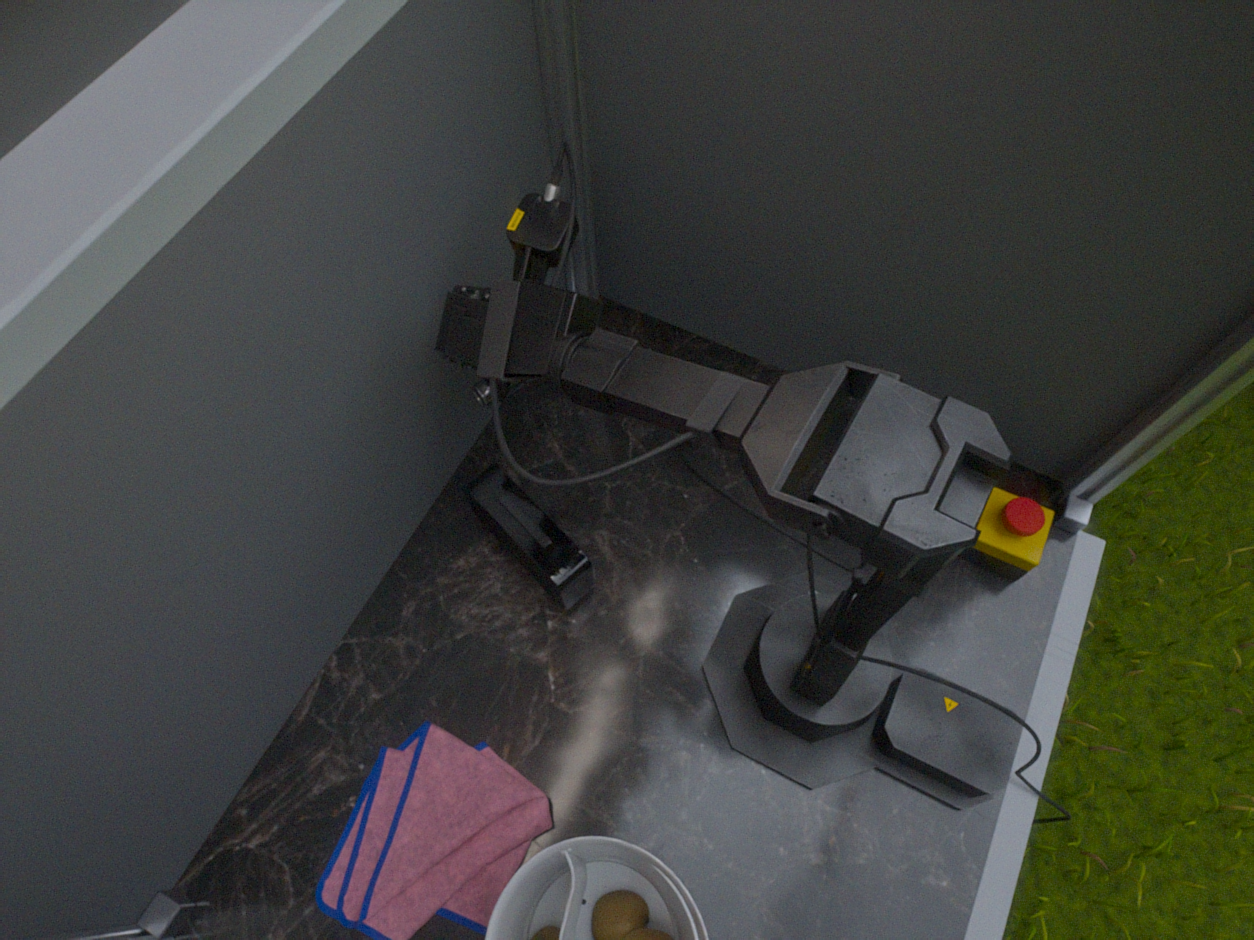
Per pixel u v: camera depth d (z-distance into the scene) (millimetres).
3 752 480
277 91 195
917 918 708
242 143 192
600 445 926
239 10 199
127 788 604
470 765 752
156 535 521
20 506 421
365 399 680
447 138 632
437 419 818
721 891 719
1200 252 601
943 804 749
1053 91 554
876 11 566
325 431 646
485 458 920
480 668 811
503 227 777
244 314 511
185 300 464
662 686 801
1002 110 582
